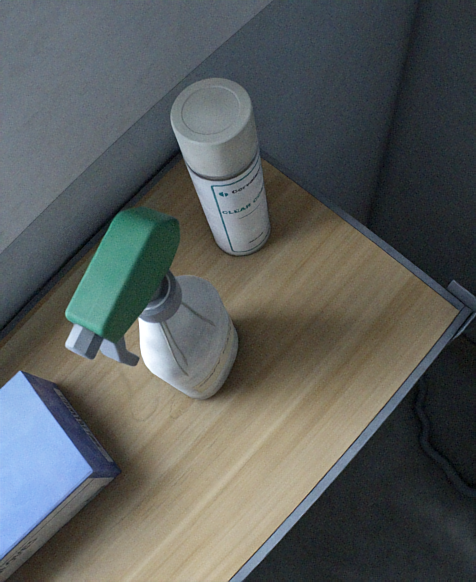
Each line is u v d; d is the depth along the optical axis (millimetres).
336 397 459
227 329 417
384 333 471
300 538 1509
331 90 779
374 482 1531
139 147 525
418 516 1477
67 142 444
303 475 440
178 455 462
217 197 408
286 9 554
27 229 476
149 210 271
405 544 1456
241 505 439
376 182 1356
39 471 405
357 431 446
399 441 1561
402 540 1461
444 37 819
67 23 363
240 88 352
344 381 462
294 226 521
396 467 1536
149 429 474
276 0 530
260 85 620
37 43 355
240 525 434
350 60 760
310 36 630
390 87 969
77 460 404
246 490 443
